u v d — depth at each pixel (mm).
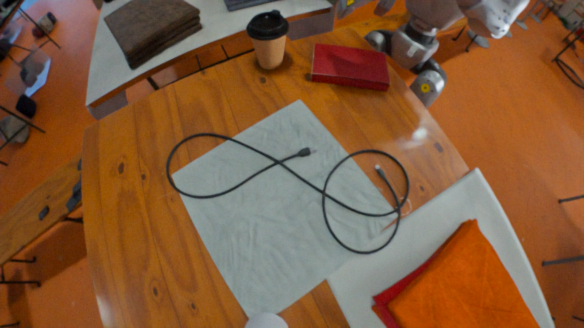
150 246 313
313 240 328
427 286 262
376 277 308
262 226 333
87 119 1304
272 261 314
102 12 616
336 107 424
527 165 1252
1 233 522
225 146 384
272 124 404
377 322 281
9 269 823
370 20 1023
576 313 808
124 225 323
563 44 2293
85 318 807
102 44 520
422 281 265
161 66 484
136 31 441
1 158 1152
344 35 519
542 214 1104
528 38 2081
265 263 312
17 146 1204
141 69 463
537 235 1048
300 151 369
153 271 298
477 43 1784
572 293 870
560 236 1038
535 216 1100
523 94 1558
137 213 333
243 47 1566
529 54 1892
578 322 780
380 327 278
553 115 1497
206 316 279
